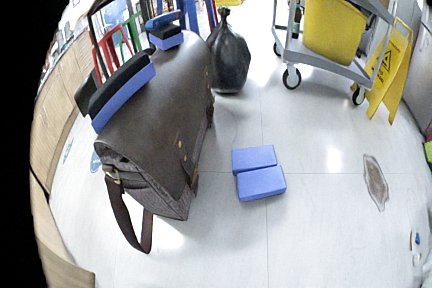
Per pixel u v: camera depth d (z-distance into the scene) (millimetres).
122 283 241
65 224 228
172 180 221
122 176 180
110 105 126
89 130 565
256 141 478
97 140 115
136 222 336
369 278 261
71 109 584
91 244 259
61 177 354
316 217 362
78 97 480
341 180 415
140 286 254
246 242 336
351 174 426
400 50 278
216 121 519
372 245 306
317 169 433
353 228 340
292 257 318
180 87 244
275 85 641
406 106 929
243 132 495
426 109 512
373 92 542
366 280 261
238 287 287
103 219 317
